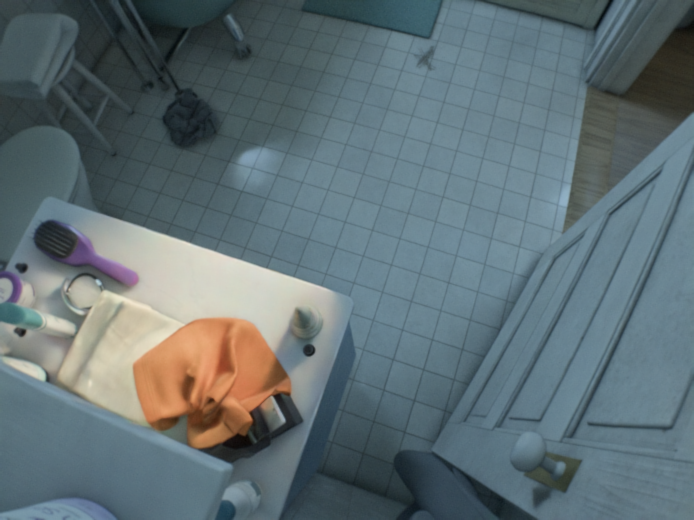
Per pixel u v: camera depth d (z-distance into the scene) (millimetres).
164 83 1882
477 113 1809
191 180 1768
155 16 1658
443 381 1482
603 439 502
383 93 1859
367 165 1753
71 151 1314
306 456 847
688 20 1877
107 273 720
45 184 1277
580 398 606
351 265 1625
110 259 730
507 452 748
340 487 1287
